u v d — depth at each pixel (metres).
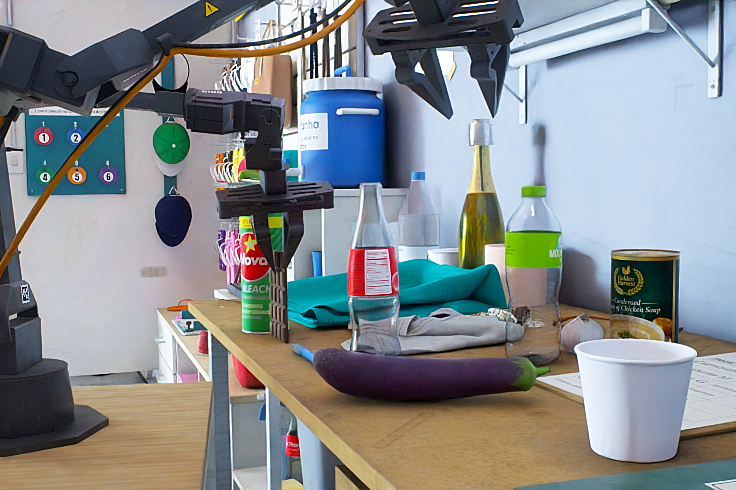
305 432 1.924
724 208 1.110
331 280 1.492
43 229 3.941
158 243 4.121
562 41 1.335
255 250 1.190
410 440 0.690
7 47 0.604
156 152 3.976
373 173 2.151
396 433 0.710
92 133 0.657
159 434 1.064
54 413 1.049
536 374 0.804
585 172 1.407
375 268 0.934
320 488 1.864
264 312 1.195
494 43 0.767
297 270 2.350
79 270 4.006
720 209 1.117
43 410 1.039
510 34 0.739
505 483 0.588
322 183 1.132
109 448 1.008
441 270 1.490
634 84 1.277
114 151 4.014
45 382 1.042
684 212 1.183
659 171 1.230
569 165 1.451
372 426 0.732
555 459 0.638
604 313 1.348
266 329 1.197
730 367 0.907
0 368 1.034
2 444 0.996
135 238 4.083
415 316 1.100
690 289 1.177
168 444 1.022
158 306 4.140
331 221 2.065
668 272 0.975
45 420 1.041
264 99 1.050
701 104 1.144
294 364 0.991
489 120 1.557
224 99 1.030
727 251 1.108
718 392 0.805
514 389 0.801
